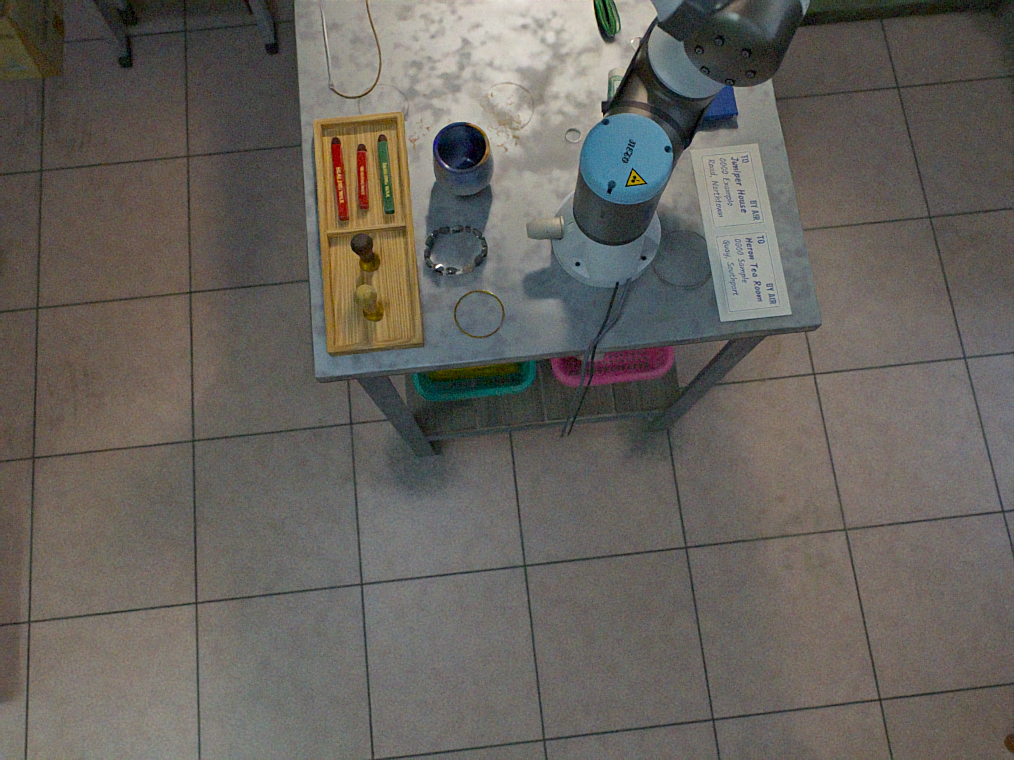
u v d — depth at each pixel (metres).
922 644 1.659
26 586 1.678
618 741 1.614
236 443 1.749
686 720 1.623
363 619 1.666
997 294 1.835
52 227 1.864
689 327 0.957
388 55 1.040
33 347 1.797
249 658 1.647
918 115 1.940
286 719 1.621
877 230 1.870
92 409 1.766
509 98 1.026
